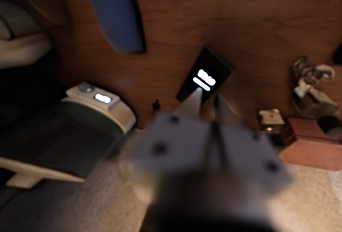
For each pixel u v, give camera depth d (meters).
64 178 0.220
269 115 0.247
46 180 0.358
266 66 0.197
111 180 0.353
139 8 0.165
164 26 0.176
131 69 0.246
